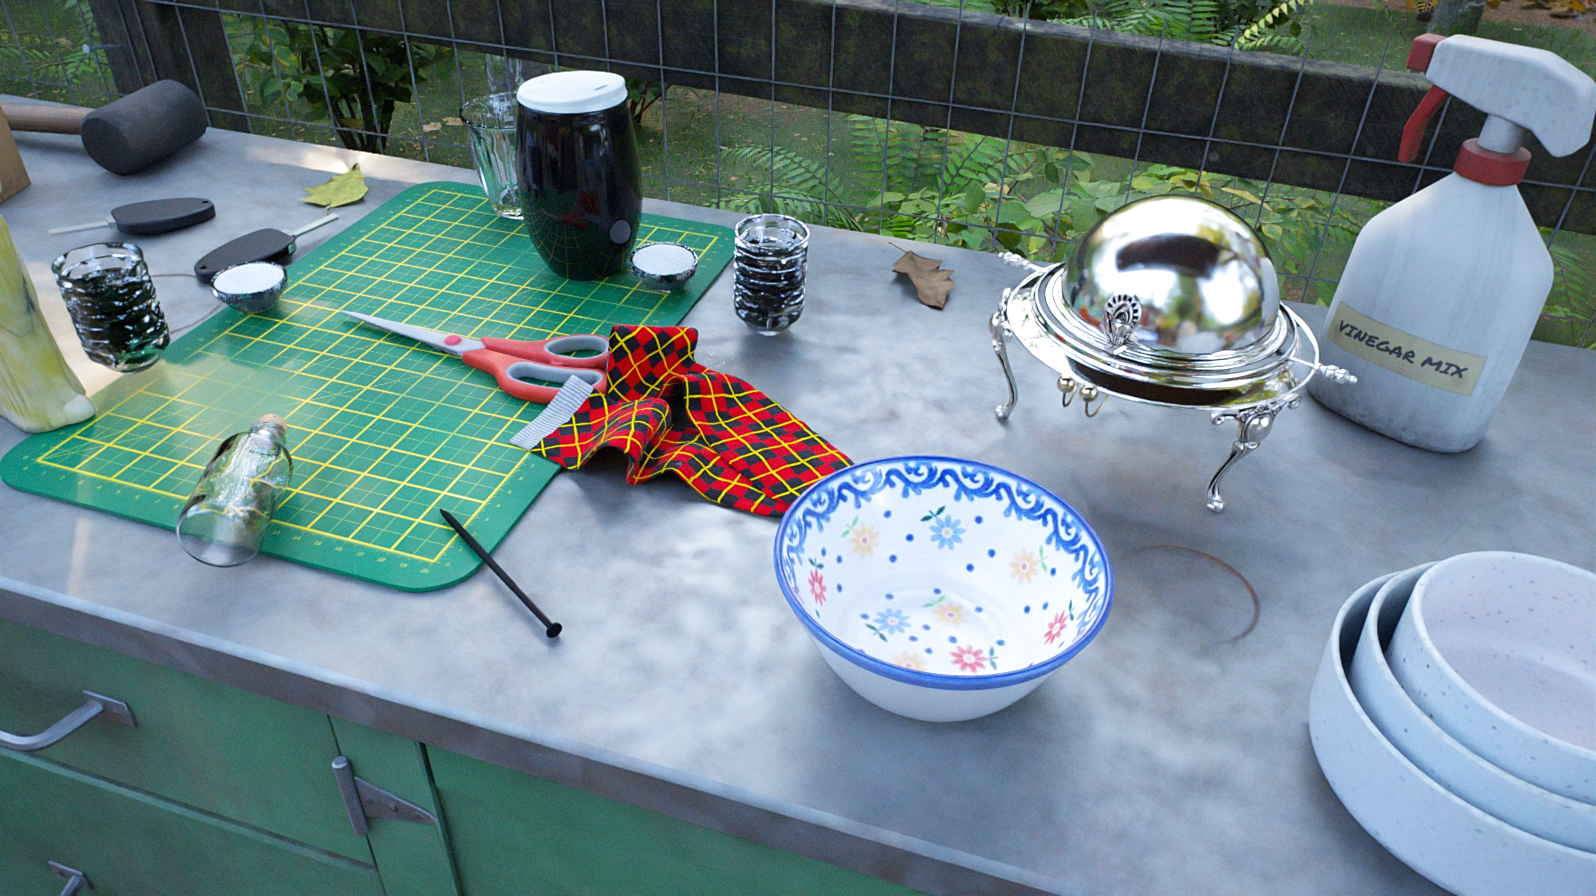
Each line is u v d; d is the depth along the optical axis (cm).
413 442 65.6
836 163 328.0
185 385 69.8
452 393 69.9
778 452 65.5
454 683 51.3
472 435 66.4
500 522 60.0
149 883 76.9
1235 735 50.1
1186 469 66.1
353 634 53.6
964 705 46.1
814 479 63.4
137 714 63.8
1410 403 67.2
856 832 45.8
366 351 73.6
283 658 52.3
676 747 48.7
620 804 52.7
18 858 81.9
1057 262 154.8
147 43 112.7
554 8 97.5
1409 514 63.3
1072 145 90.2
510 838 58.7
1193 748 49.4
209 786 66.0
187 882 74.9
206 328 75.4
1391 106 81.7
